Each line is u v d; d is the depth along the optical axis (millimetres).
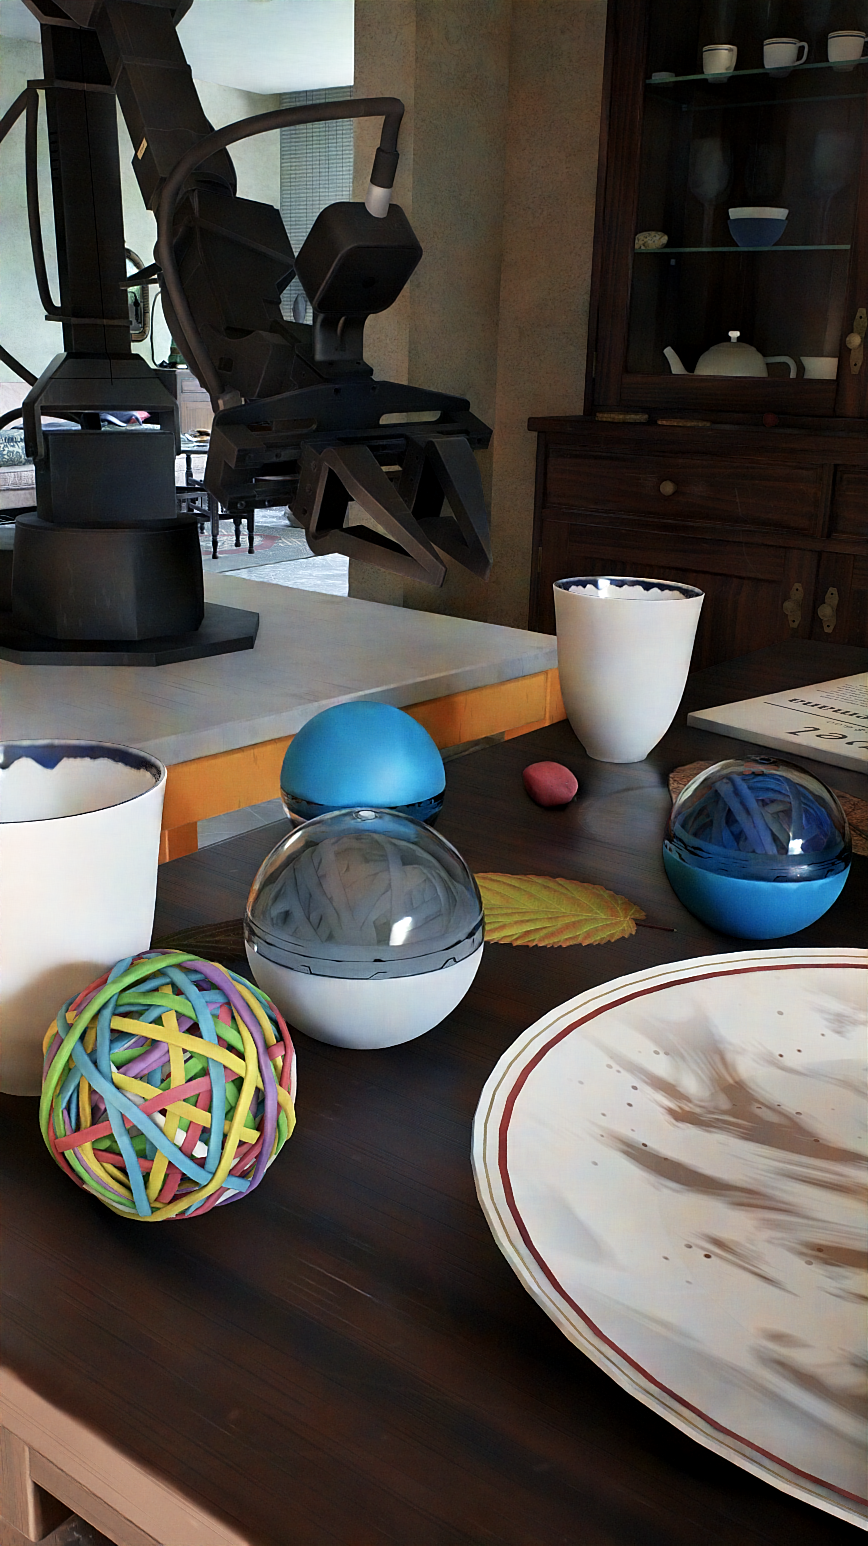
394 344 2773
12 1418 303
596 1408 291
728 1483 272
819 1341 304
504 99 2839
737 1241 337
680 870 511
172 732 743
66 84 877
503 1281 329
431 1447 279
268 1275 329
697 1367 283
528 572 3076
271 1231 345
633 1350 282
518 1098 374
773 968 457
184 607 949
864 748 761
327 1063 427
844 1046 430
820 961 462
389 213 640
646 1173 362
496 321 2971
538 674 983
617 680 716
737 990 446
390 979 400
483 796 686
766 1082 411
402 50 2611
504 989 480
